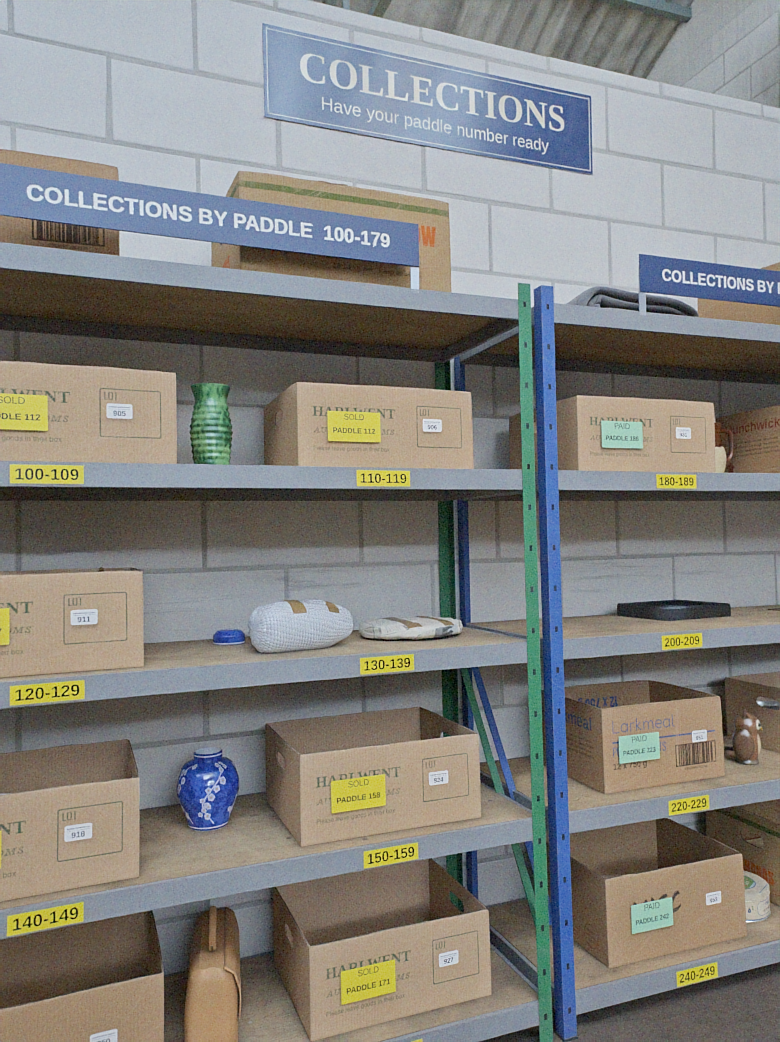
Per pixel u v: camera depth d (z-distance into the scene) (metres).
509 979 1.995
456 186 2.464
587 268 2.631
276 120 2.265
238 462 2.183
